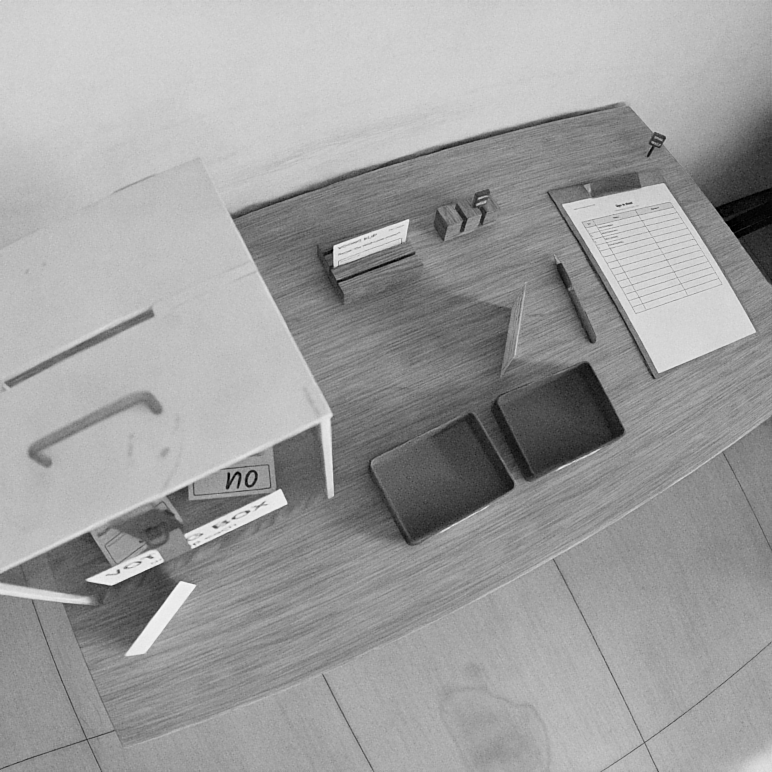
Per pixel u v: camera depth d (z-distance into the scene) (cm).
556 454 70.8
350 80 68.8
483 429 68.4
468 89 79.1
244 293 44.2
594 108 95.5
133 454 39.4
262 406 41.1
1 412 39.7
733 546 141.7
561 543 67.3
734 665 129.8
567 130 91.2
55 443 36.3
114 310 43.2
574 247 82.3
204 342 42.6
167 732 57.1
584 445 71.4
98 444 39.4
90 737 116.7
